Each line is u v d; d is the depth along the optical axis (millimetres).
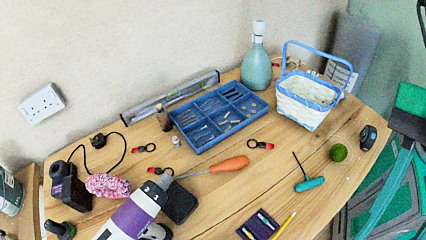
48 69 422
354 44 871
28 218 360
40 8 310
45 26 349
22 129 453
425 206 230
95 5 401
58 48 408
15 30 292
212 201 416
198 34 633
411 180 335
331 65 1086
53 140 555
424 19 476
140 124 619
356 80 1015
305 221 350
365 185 632
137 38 530
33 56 371
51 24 357
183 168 487
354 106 572
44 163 577
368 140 416
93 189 386
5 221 328
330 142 486
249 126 565
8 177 371
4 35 273
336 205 358
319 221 342
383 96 1048
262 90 679
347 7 1011
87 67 494
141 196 252
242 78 674
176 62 660
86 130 619
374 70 1046
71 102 526
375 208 122
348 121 529
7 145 433
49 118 504
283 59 510
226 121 574
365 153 437
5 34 274
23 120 442
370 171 622
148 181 275
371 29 745
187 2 535
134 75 603
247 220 371
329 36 1104
